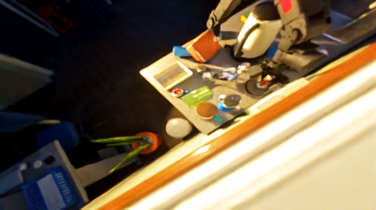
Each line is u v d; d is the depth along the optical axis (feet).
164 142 4.719
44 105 6.206
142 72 2.138
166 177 0.589
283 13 0.886
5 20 8.924
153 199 0.512
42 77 6.208
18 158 5.639
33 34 7.918
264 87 1.648
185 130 3.475
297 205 0.229
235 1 1.234
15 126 3.386
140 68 5.813
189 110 1.821
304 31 0.829
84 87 6.079
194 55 1.857
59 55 6.988
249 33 1.261
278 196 0.269
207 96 1.578
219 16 1.535
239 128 0.647
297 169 0.298
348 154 0.269
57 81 6.488
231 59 1.922
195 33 5.810
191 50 1.767
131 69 5.886
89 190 4.719
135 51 6.135
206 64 1.972
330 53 1.698
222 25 2.116
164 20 6.351
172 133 3.515
